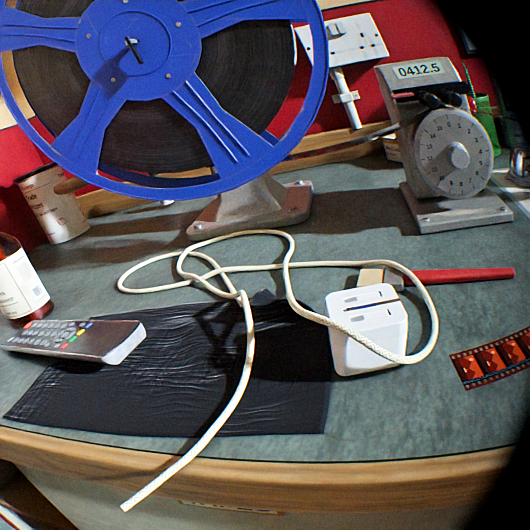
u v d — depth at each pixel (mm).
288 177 642
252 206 500
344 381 212
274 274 371
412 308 230
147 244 614
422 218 299
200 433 231
